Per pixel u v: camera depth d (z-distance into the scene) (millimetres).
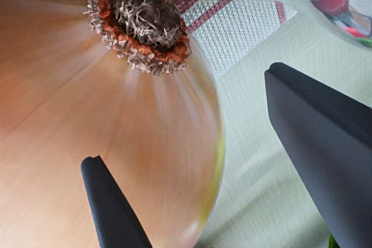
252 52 214
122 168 89
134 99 92
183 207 99
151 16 92
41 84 86
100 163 72
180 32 98
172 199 96
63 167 85
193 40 114
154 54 93
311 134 76
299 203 340
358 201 74
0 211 84
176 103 98
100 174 70
